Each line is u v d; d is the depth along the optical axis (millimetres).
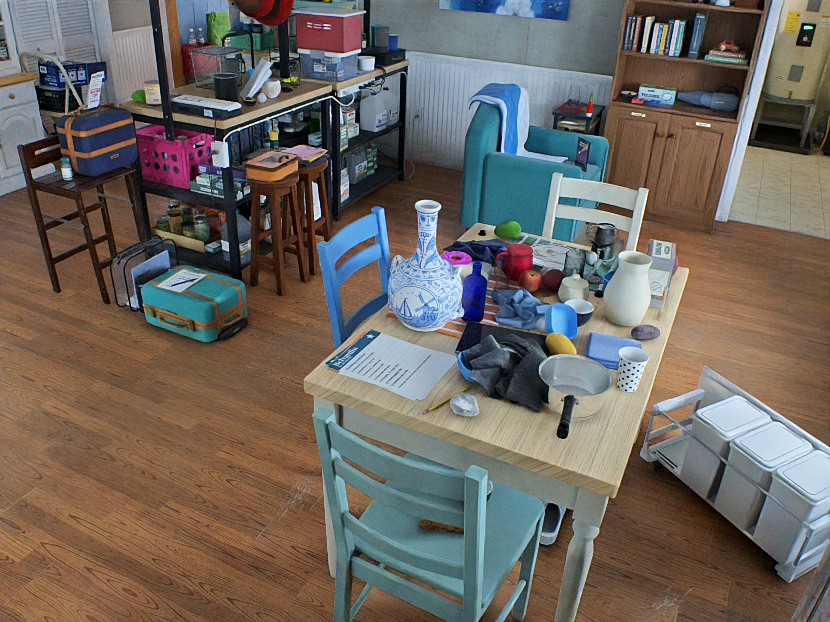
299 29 4166
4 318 3428
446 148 5613
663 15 4463
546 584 2160
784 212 5078
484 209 4198
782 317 3694
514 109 4176
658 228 4714
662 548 2296
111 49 5926
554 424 1651
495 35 5053
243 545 2256
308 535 2303
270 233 3777
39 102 5205
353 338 1955
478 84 5264
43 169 5141
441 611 1603
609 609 2084
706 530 2369
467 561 1423
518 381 1745
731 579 2189
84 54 5846
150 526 2309
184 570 2159
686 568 2225
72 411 2818
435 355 1890
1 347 3203
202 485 2485
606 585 2161
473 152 4071
